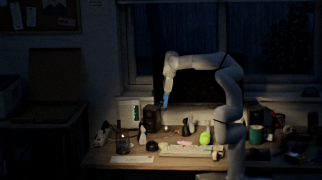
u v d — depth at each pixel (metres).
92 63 5.022
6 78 4.939
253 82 5.053
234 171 4.177
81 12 4.941
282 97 4.868
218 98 4.734
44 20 4.978
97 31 4.960
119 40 5.031
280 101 4.904
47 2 4.942
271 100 4.881
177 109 5.026
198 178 4.282
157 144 4.597
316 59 4.955
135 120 4.956
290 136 4.684
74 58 4.993
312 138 4.697
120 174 5.204
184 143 4.653
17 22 5.003
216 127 4.099
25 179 4.980
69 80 4.987
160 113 4.936
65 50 5.004
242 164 4.176
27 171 5.099
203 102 4.754
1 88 4.708
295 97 4.857
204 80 4.716
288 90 4.992
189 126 4.870
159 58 4.718
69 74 4.990
